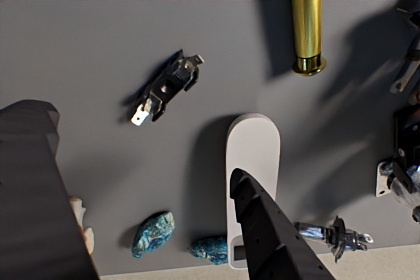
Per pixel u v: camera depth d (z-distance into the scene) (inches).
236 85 5.25
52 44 4.05
